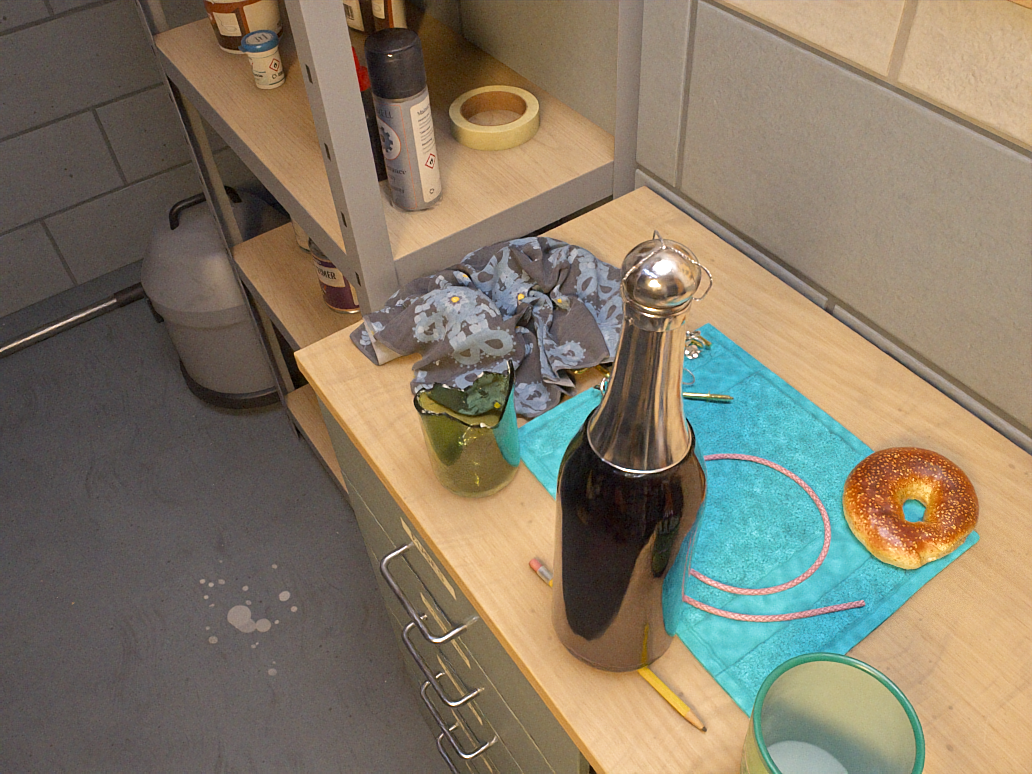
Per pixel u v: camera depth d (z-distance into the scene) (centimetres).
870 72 70.7
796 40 75.5
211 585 172.8
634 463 47.5
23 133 208.0
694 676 61.2
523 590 66.6
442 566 72.6
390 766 147.0
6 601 173.1
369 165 82.2
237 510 184.7
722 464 72.8
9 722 156.1
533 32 108.5
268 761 148.7
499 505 72.0
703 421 76.0
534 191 97.7
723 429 75.3
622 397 45.9
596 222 96.5
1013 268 67.5
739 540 67.9
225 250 160.0
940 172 69.1
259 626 166.1
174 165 233.8
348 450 85.6
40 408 208.4
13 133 206.4
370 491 85.6
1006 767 55.7
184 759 149.8
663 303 40.7
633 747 58.2
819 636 62.2
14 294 229.7
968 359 75.1
